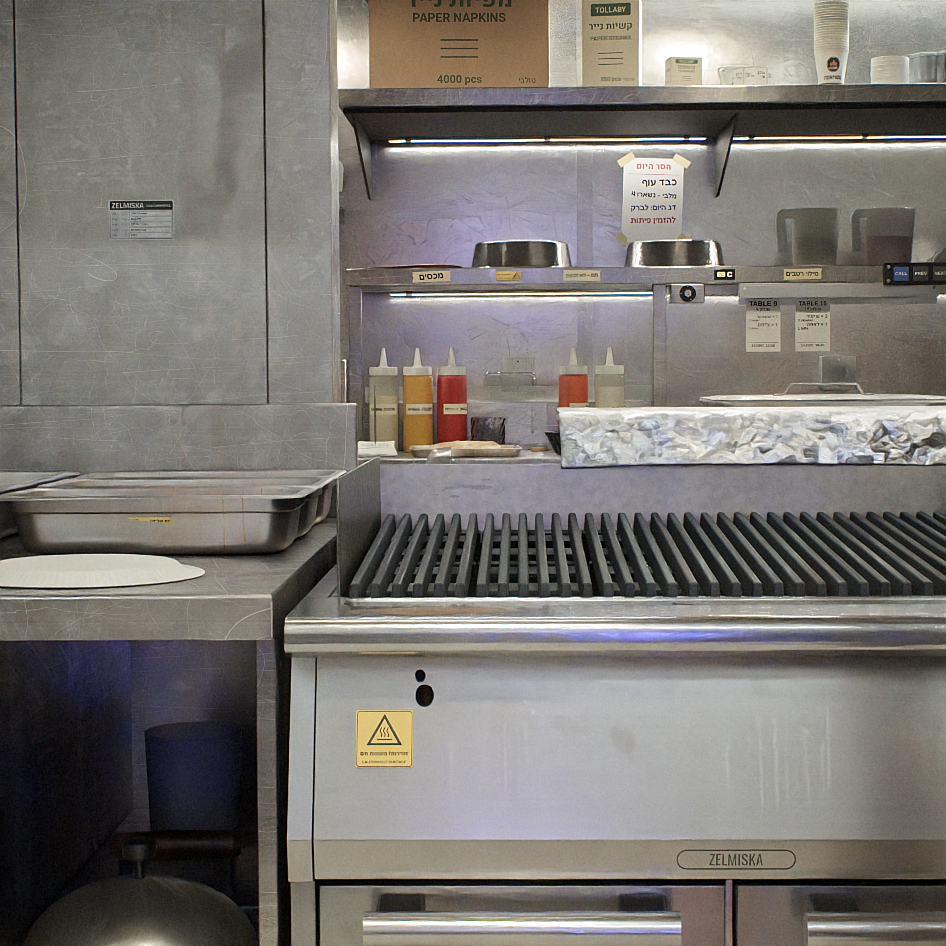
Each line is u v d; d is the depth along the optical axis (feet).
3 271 8.964
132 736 8.606
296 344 8.952
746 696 5.766
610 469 7.995
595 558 6.823
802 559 6.639
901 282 15.074
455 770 5.732
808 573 6.347
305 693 5.801
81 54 8.904
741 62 16.389
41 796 6.976
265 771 5.771
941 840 5.651
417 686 5.796
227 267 8.940
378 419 15.274
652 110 14.675
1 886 6.435
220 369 8.966
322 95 8.890
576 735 5.749
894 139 16.394
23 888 6.718
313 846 5.699
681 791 5.702
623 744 5.739
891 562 6.678
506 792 5.713
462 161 16.485
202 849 7.009
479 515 7.996
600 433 7.995
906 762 5.707
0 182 8.943
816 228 16.448
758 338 15.277
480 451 14.495
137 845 6.306
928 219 16.423
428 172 16.496
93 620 5.693
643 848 5.677
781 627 5.619
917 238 16.433
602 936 5.552
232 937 6.228
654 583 6.167
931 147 16.391
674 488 7.984
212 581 6.034
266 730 5.765
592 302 16.518
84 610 5.692
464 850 5.690
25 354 8.982
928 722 5.734
